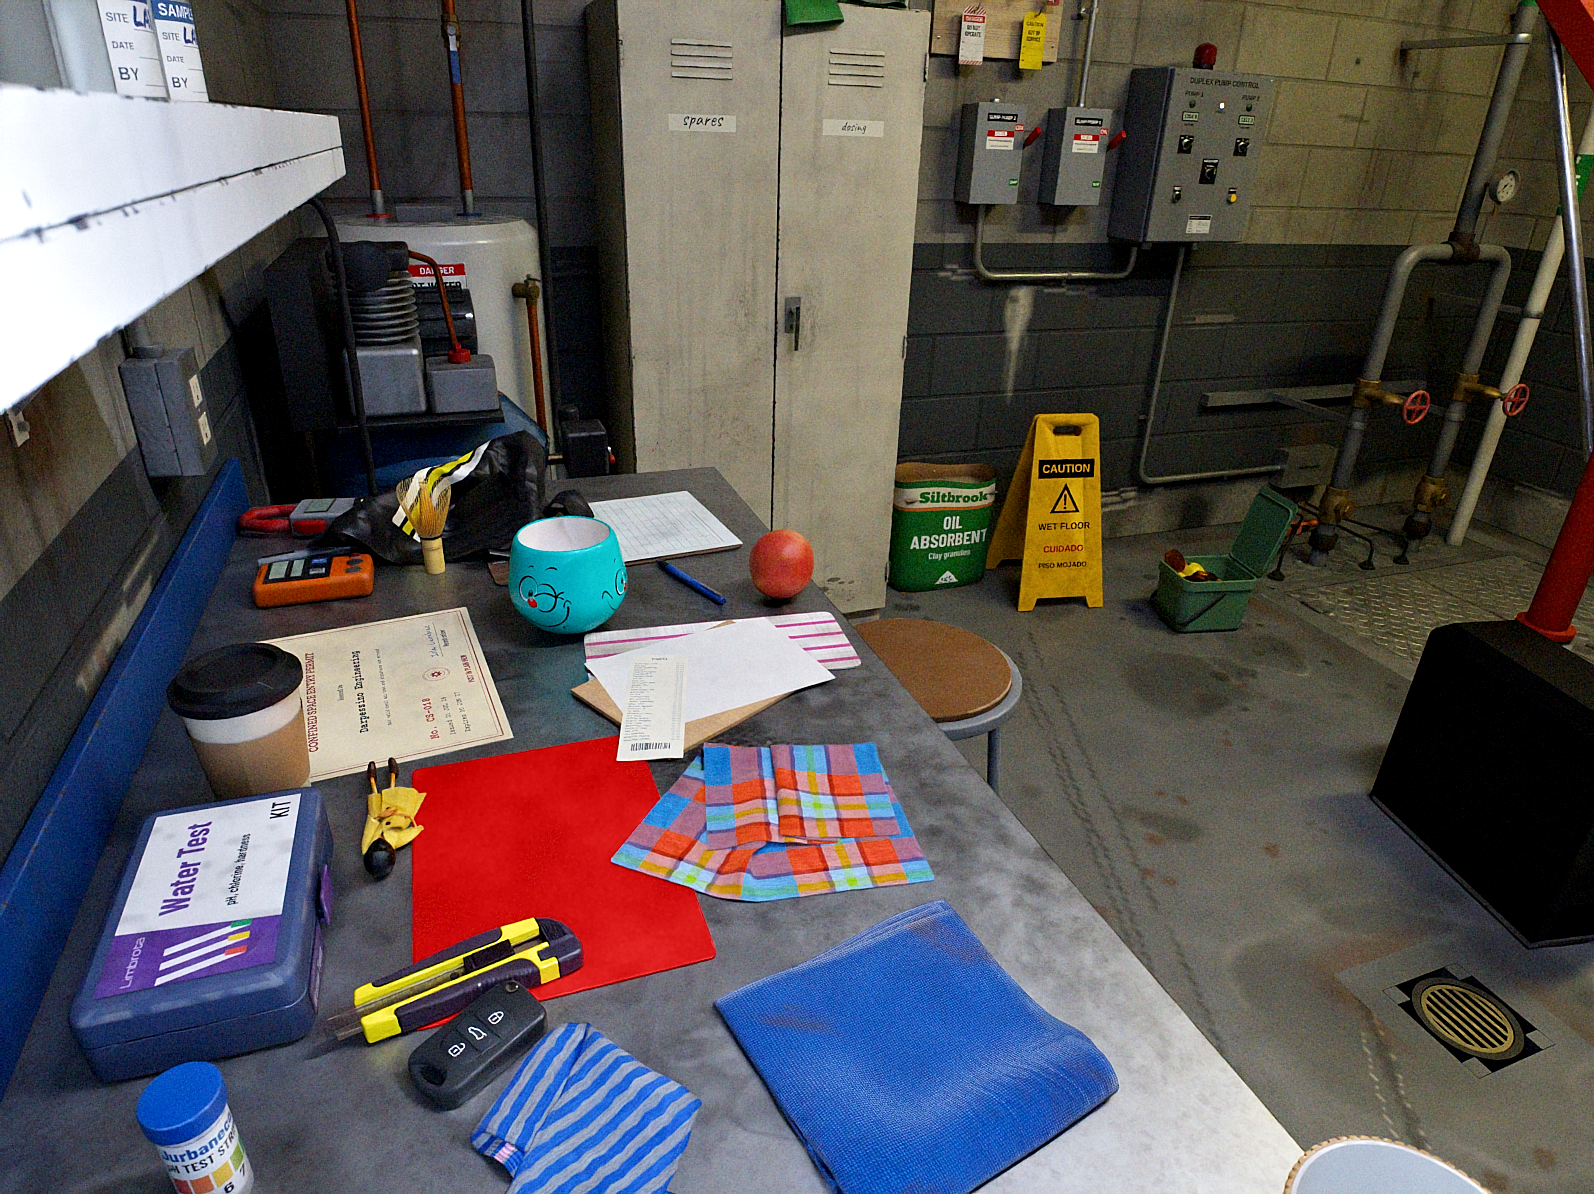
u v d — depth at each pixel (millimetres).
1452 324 3831
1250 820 2164
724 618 1064
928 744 855
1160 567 3034
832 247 2388
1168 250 3220
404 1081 537
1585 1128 1475
